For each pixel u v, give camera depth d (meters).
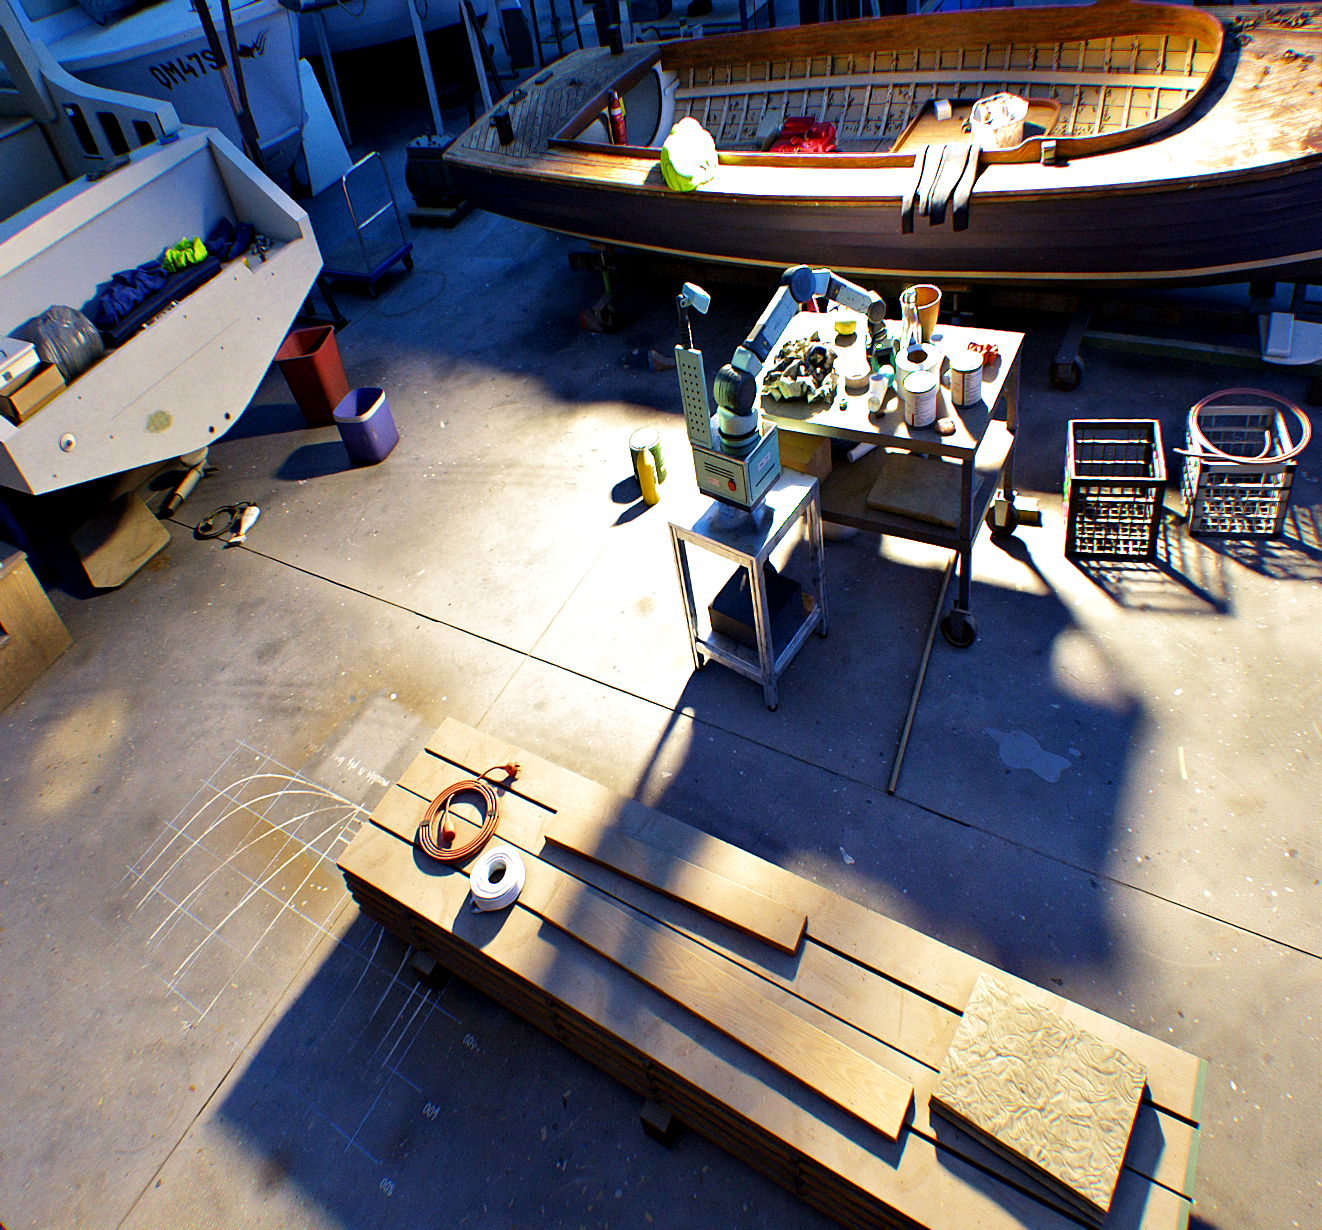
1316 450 3.913
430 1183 2.721
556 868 2.937
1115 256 3.968
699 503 3.476
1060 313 4.994
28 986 3.496
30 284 4.736
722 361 5.428
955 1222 2.089
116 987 3.410
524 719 3.861
